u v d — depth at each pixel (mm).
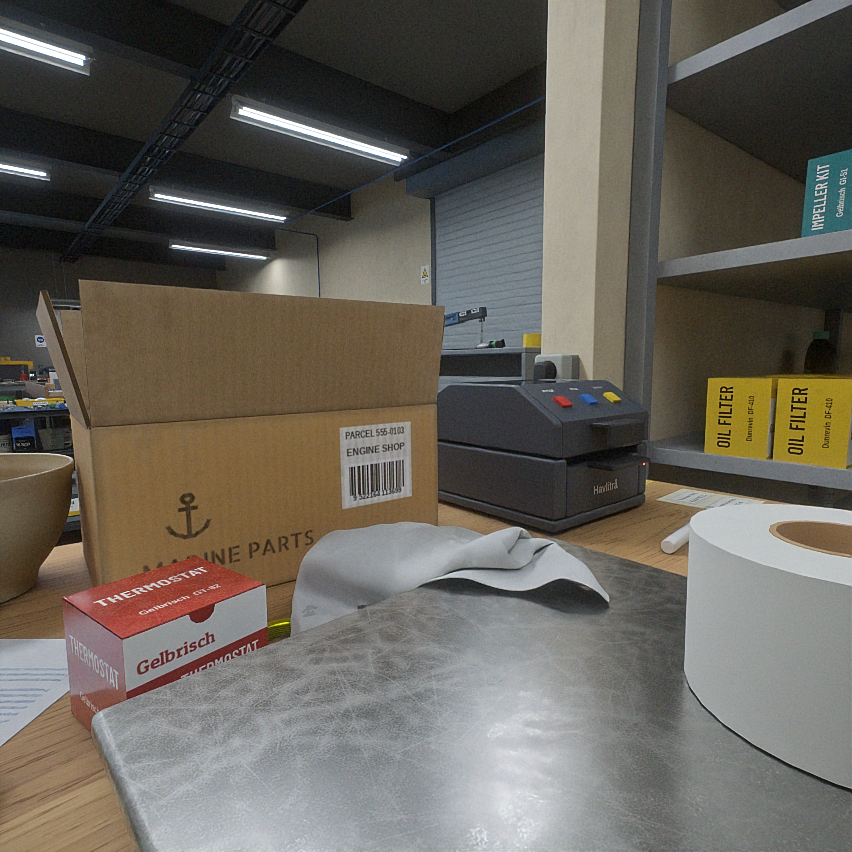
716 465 950
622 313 1012
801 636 172
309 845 150
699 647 209
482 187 5313
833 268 938
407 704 209
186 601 281
